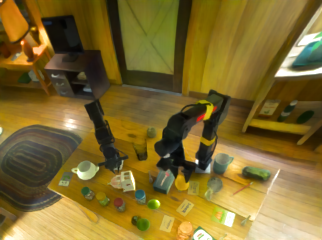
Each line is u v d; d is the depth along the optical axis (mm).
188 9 1547
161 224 1072
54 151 2552
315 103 1573
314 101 1581
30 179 2533
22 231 2324
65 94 2813
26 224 2335
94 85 2440
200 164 1037
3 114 3372
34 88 3317
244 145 1780
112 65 2364
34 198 2407
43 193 2382
